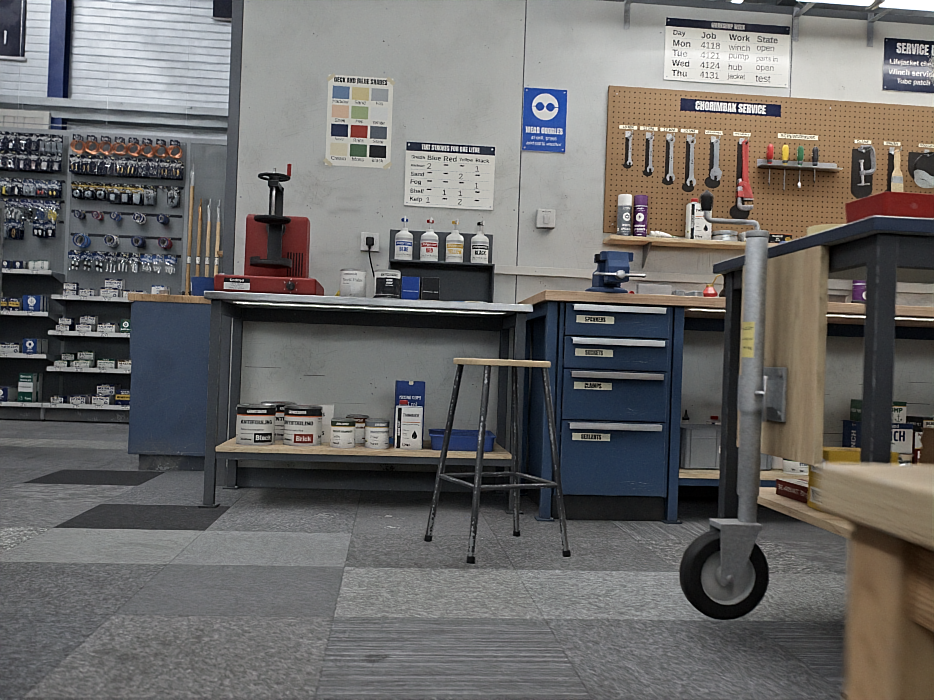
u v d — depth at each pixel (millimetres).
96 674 1639
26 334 7609
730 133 4239
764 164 4188
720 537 1948
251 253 3748
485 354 4150
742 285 2192
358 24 4102
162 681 1616
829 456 1953
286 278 3496
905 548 483
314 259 4079
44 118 9295
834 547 3117
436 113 4133
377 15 4110
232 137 4047
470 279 4102
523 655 1834
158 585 2281
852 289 4207
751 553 1964
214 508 3450
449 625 2025
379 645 1865
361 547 2832
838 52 4314
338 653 1805
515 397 3037
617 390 3458
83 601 2111
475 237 4017
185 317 4517
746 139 4246
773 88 4283
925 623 471
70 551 2628
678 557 2855
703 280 4224
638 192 4196
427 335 4125
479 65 4153
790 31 4292
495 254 4156
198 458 4534
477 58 4152
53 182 7546
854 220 1727
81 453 5115
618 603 2268
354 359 4094
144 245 7672
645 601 2297
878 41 4333
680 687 1682
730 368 2317
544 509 3443
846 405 4310
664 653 1880
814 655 1904
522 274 4144
